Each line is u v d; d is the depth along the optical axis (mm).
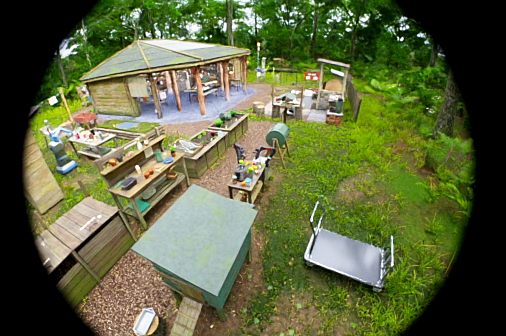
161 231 1978
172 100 11717
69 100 13881
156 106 8467
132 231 3156
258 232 3440
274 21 20566
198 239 1992
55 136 4698
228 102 10822
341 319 2224
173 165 3937
